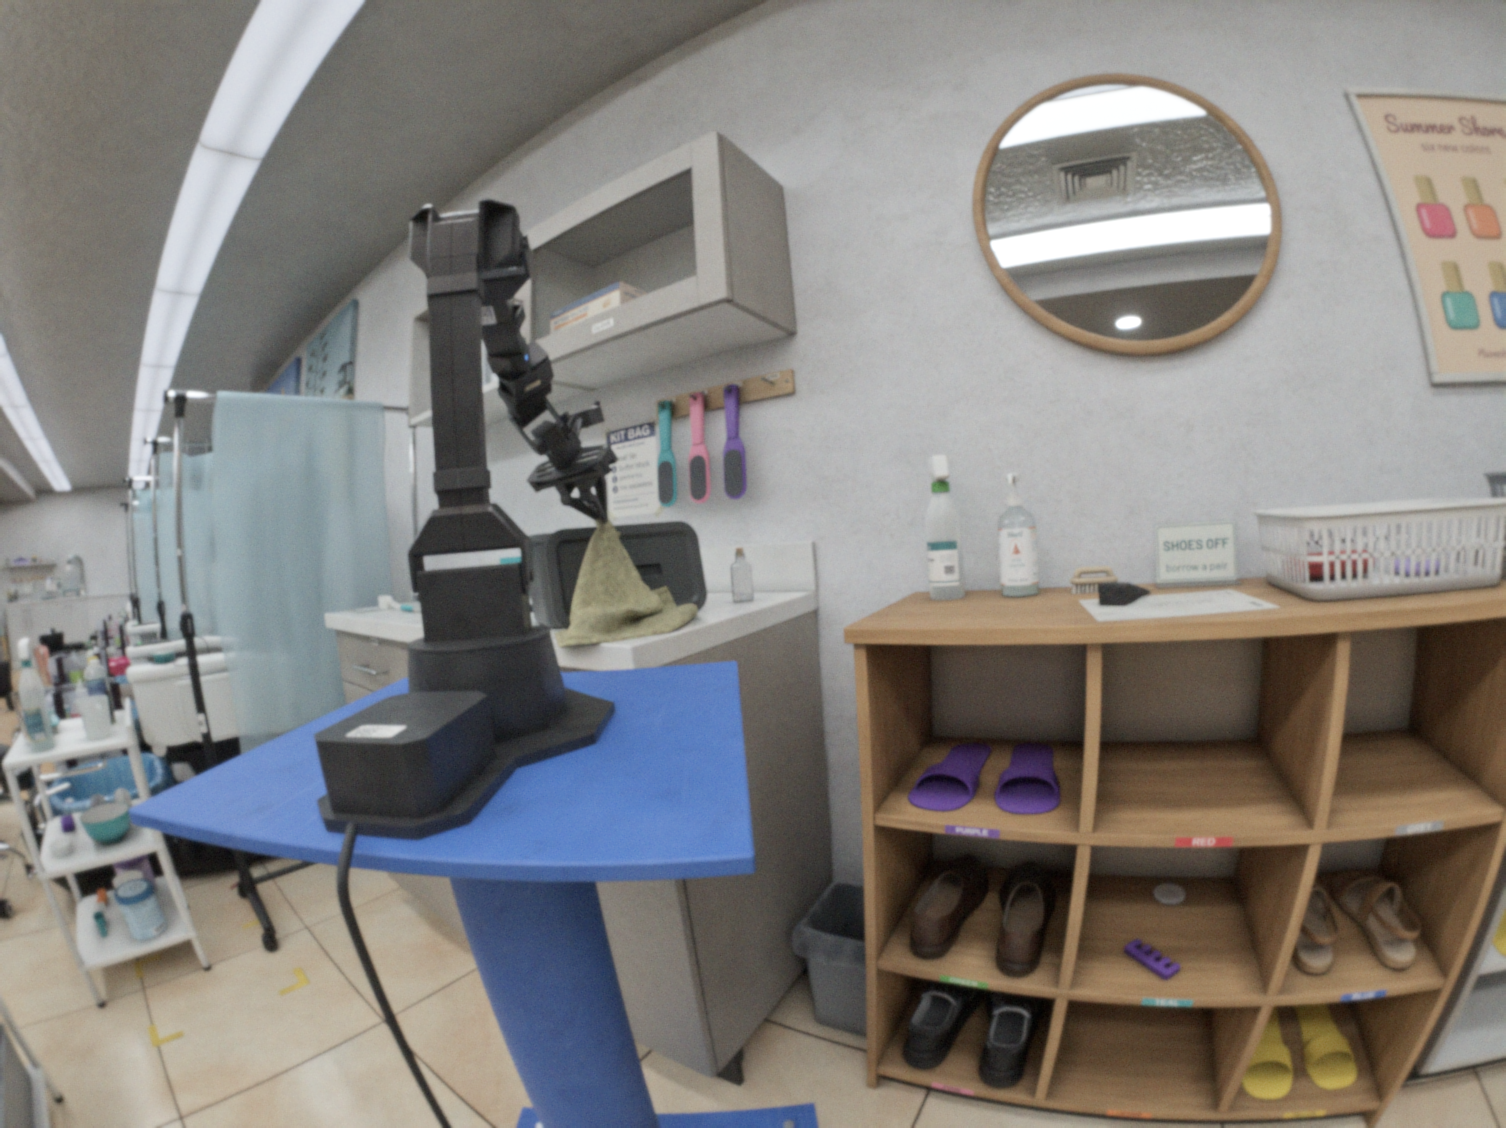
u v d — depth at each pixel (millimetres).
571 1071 398
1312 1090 433
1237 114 697
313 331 2703
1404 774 495
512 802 315
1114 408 886
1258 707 755
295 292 2222
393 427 2097
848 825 1178
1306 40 585
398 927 1242
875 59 1036
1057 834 643
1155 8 728
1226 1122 490
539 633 453
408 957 1123
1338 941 508
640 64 1354
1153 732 849
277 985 892
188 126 978
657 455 1378
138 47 625
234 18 724
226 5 675
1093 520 917
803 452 1187
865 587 1136
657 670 658
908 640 722
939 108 982
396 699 354
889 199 1056
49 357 1752
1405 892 504
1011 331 965
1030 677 958
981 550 1019
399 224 1937
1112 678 885
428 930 1251
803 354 1174
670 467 1298
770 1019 1000
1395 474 634
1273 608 539
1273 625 501
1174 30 720
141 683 1099
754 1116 731
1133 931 712
